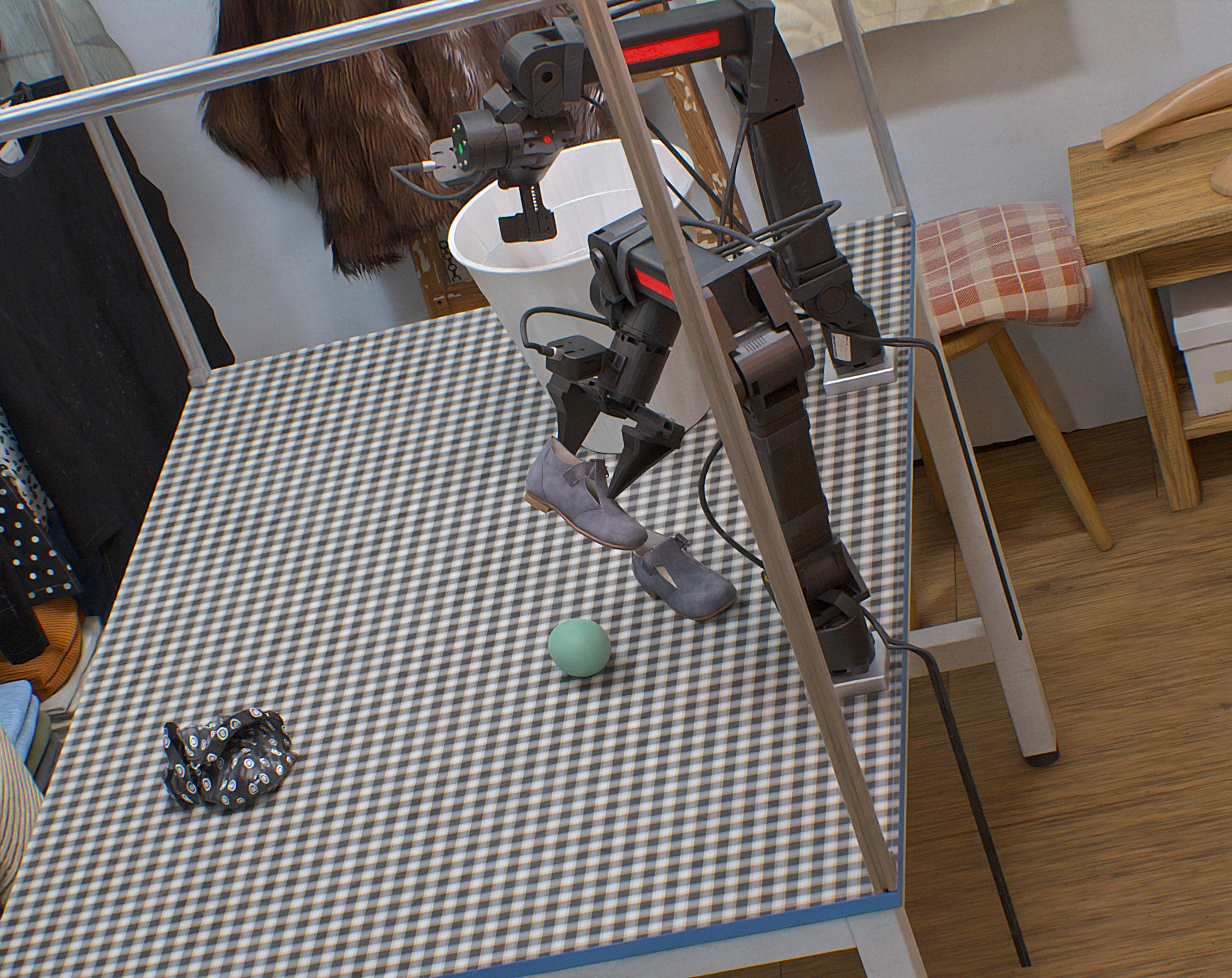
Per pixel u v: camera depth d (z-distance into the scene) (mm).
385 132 4735
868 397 3834
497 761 3454
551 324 3765
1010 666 4466
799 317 3803
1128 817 4408
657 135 3678
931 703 4742
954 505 4339
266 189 5076
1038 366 5159
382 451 4064
